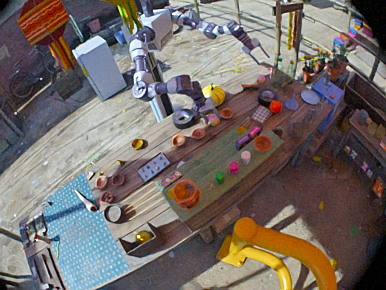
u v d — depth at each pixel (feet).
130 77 10.329
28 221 3.510
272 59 9.113
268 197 5.581
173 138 3.905
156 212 3.268
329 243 4.225
